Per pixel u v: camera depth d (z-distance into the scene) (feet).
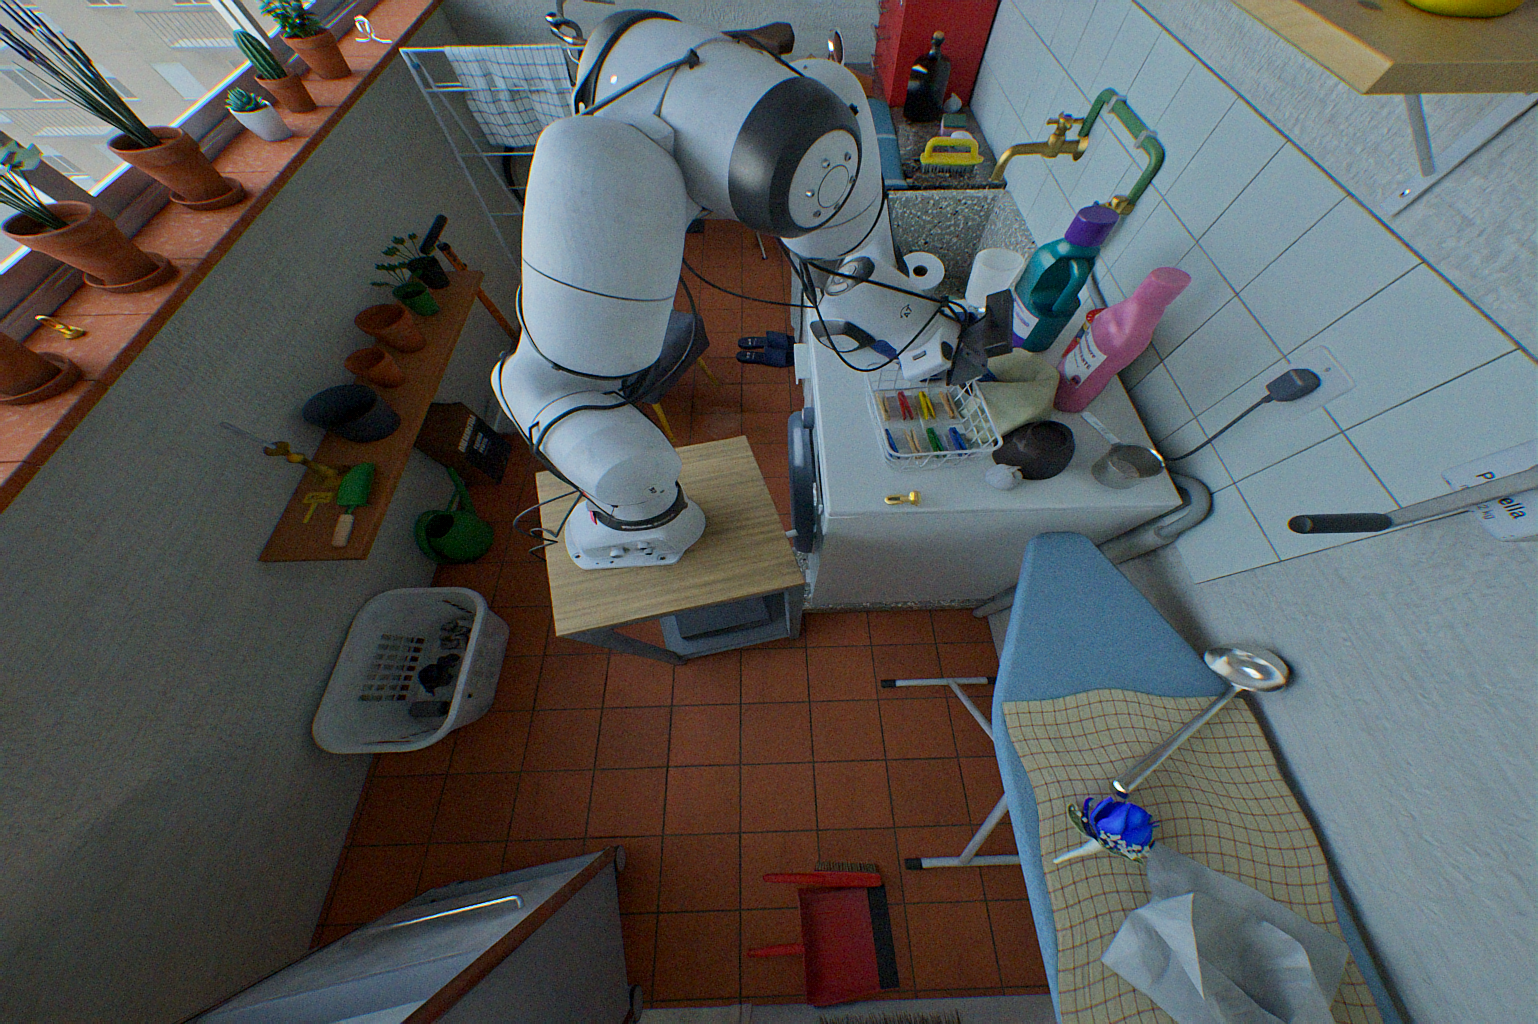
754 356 7.081
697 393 6.843
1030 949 3.907
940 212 4.402
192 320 3.338
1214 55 2.308
